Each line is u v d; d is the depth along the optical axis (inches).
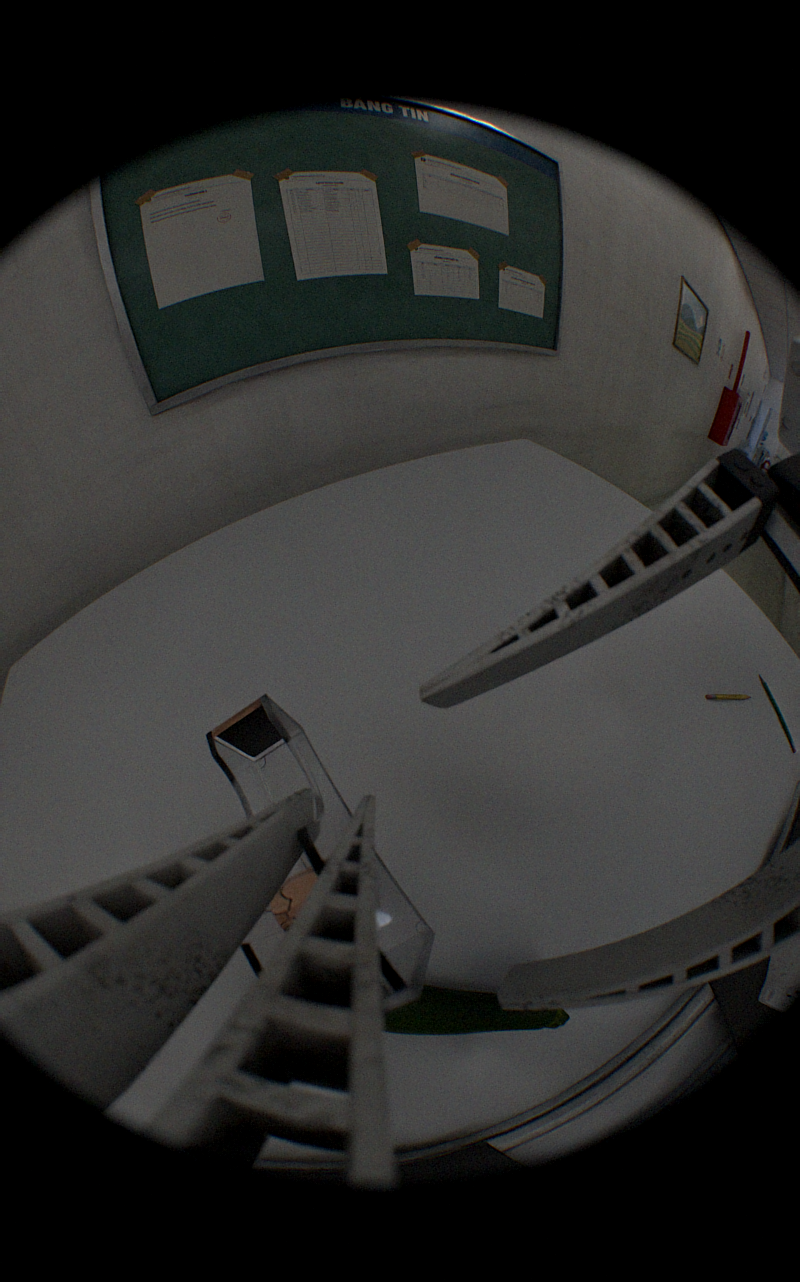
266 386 19.76
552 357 27.18
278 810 2.88
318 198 6.84
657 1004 3.48
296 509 23.36
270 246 9.78
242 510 27.41
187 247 7.01
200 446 20.78
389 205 8.59
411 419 28.39
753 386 58.48
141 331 10.84
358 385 23.25
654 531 2.19
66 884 7.90
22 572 16.70
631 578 2.27
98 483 17.43
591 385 32.92
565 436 39.78
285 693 14.00
